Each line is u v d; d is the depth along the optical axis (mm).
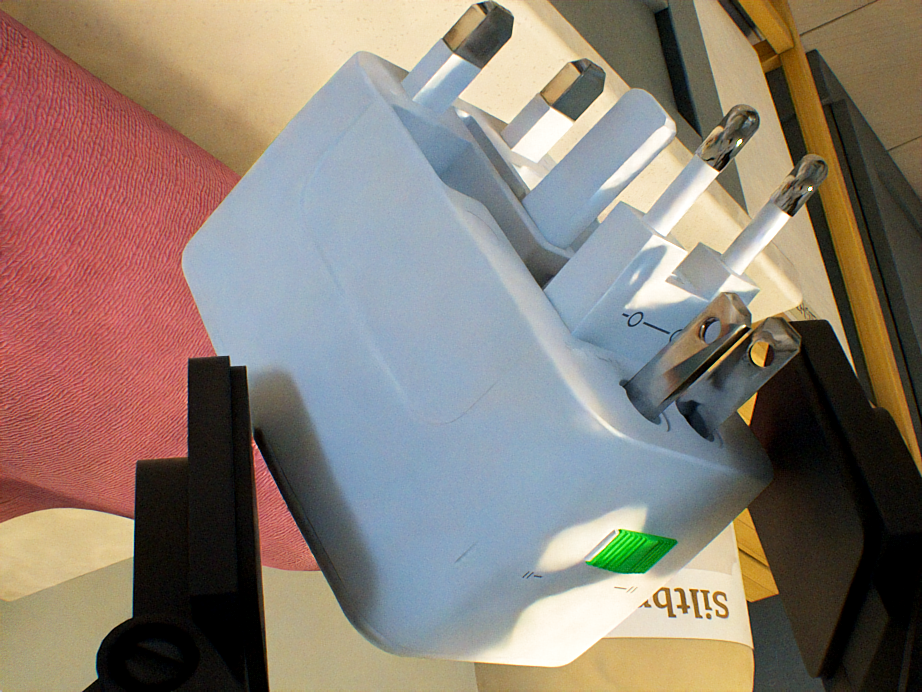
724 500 182
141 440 445
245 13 428
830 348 183
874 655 164
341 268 184
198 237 206
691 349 169
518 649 186
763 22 1558
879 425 172
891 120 1902
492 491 163
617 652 489
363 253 182
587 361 168
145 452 450
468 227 174
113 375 418
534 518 163
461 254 173
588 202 190
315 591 1126
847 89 1835
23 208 370
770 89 1772
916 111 1889
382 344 177
